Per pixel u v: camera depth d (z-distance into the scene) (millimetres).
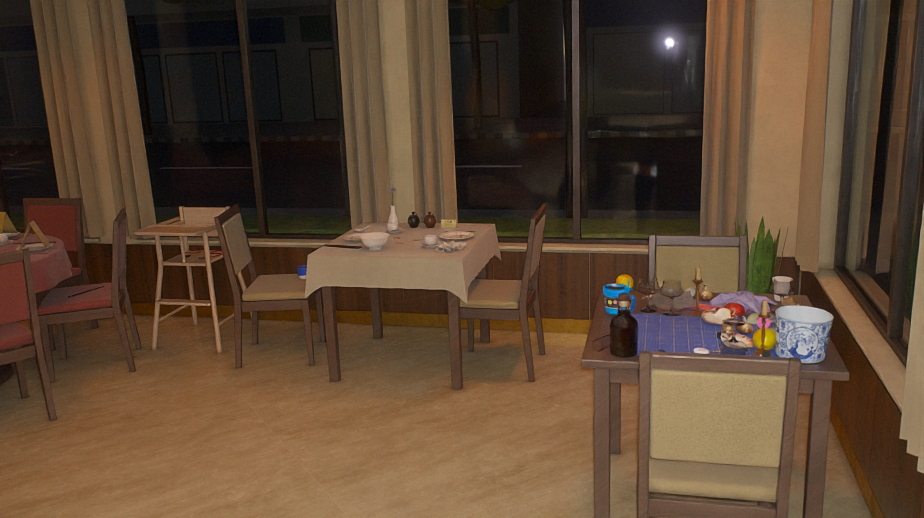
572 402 4218
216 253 5335
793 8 4509
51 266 4614
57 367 4990
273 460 3729
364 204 5277
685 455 2441
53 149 5715
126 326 5723
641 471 2494
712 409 2362
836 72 4174
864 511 3150
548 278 5203
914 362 2396
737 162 4684
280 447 3851
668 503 2524
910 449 2374
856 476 3368
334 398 4381
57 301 4748
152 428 4104
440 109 5009
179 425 4126
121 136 5586
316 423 4089
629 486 3393
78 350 5275
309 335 4819
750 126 4711
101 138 5710
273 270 5643
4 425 4204
